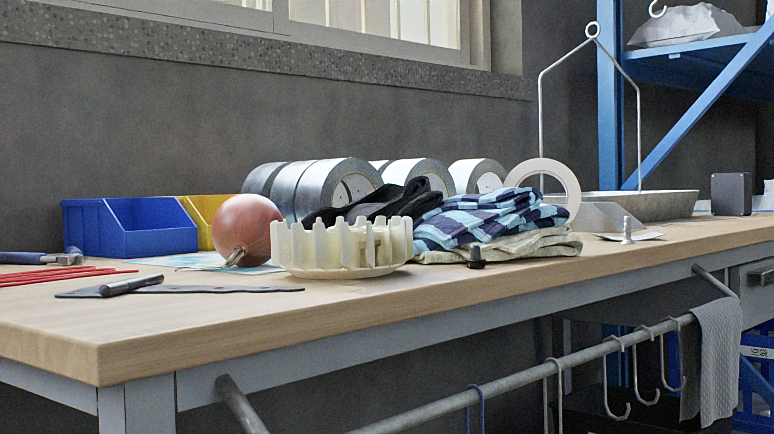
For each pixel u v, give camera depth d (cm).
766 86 281.4
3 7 105.4
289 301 56.6
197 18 140.0
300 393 145.0
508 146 194.4
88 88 114.6
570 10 215.7
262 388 54.8
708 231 116.5
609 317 137.8
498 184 118.0
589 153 224.5
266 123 138.5
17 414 107.7
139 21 119.8
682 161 272.7
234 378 53.0
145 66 121.2
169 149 124.4
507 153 194.1
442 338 69.5
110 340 43.8
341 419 152.8
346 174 95.6
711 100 188.9
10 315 54.0
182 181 126.1
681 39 206.8
